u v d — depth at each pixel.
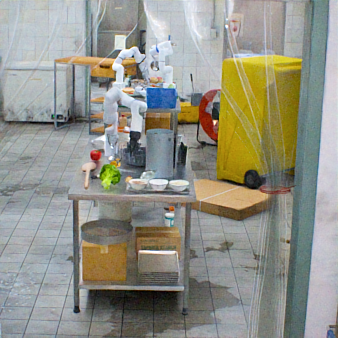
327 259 3.283
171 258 5.361
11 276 5.648
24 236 6.503
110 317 5.033
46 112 11.101
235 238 6.599
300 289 3.300
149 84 9.518
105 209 6.183
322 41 3.039
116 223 5.404
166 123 9.408
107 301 5.277
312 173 3.173
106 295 5.375
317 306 3.336
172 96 7.873
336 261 3.286
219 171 8.411
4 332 4.765
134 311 5.133
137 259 5.497
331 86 3.098
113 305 5.216
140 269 5.149
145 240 5.466
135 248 5.649
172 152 5.298
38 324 4.895
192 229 6.802
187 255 4.996
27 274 5.697
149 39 11.501
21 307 5.134
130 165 5.591
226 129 8.252
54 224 6.832
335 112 3.125
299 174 3.236
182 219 7.068
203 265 5.975
